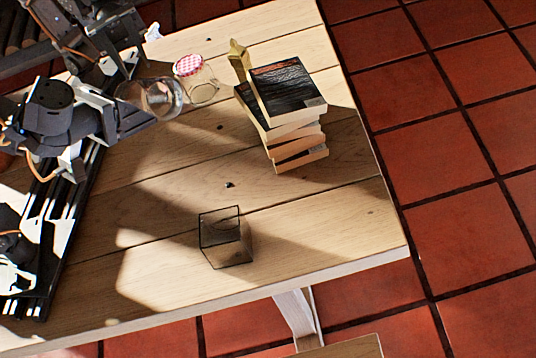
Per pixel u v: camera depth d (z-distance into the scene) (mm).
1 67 3184
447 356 1653
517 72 2247
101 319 1105
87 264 1197
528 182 1932
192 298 1085
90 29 1064
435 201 1985
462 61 2357
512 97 2176
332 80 1348
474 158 2051
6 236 1088
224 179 1245
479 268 1793
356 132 1233
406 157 2130
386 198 1113
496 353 1614
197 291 1092
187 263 1136
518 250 1792
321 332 1778
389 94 2343
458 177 2020
